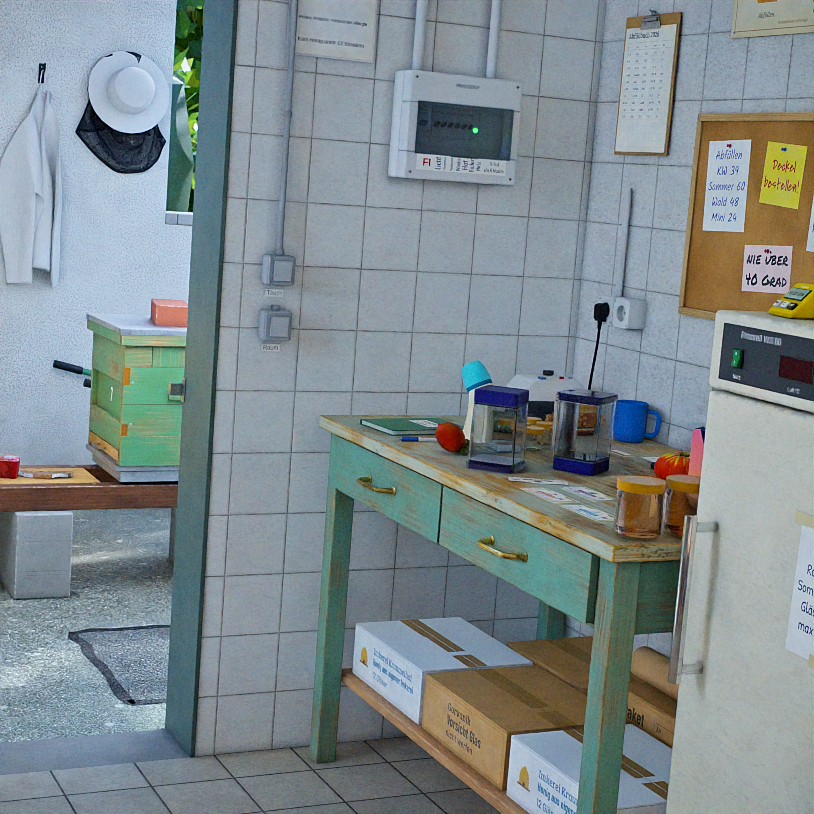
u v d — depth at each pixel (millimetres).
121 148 6615
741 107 3436
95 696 4159
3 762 3665
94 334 5378
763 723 2434
